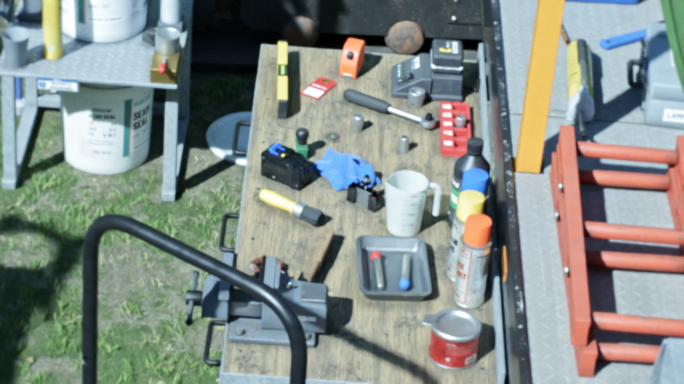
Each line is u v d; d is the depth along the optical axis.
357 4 6.535
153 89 6.005
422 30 6.594
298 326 3.429
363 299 4.225
